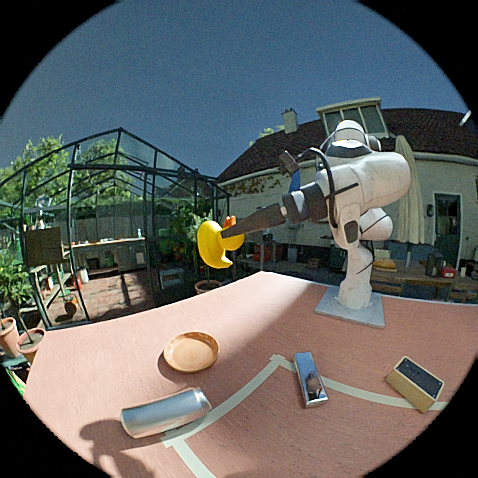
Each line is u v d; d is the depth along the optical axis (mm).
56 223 2378
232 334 437
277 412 165
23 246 519
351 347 293
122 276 2962
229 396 213
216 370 289
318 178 206
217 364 309
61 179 5151
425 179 1502
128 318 457
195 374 270
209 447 92
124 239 3515
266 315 541
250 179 5270
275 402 190
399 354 185
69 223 994
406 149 780
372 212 408
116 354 269
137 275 3229
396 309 374
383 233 380
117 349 289
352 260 485
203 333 405
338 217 183
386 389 118
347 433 72
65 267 2641
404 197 946
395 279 739
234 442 106
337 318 445
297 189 213
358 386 166
